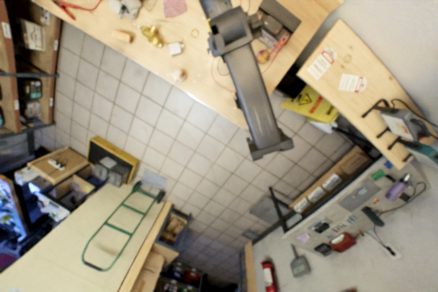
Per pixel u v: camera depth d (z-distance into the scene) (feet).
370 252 3.440
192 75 2.038
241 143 5.597
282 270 5.495
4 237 6.515
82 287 3.396
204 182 6.580
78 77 4.955
